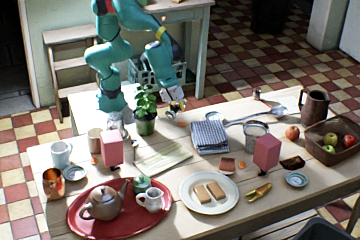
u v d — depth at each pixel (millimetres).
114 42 2267
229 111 2280
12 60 4164
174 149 2006
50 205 1707
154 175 1878
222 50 4495
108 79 2377
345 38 4500
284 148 2062
